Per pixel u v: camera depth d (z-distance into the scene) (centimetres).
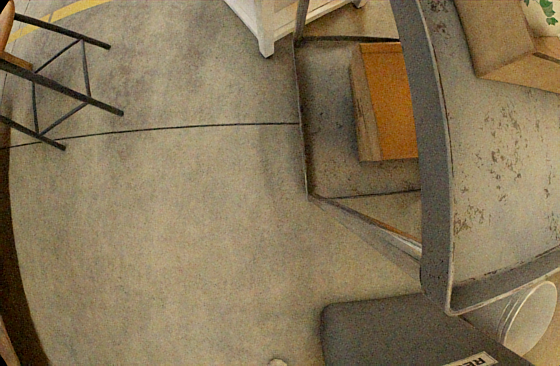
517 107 14.8
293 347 98.4
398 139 66.9
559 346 106.6
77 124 93.1
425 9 14.4
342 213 37.0
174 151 94.9
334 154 79.4
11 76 90.1
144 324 96.3
